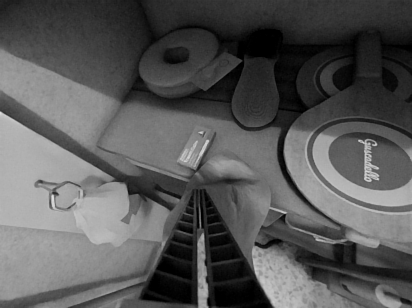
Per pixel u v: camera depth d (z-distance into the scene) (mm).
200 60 418
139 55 567
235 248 95
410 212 235
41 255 426
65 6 357
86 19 399
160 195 915
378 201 249
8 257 365
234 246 96
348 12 370
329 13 383
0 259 353
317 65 399
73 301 547
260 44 467
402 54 358
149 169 559
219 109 432
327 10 380
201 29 472
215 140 398
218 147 388
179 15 514
